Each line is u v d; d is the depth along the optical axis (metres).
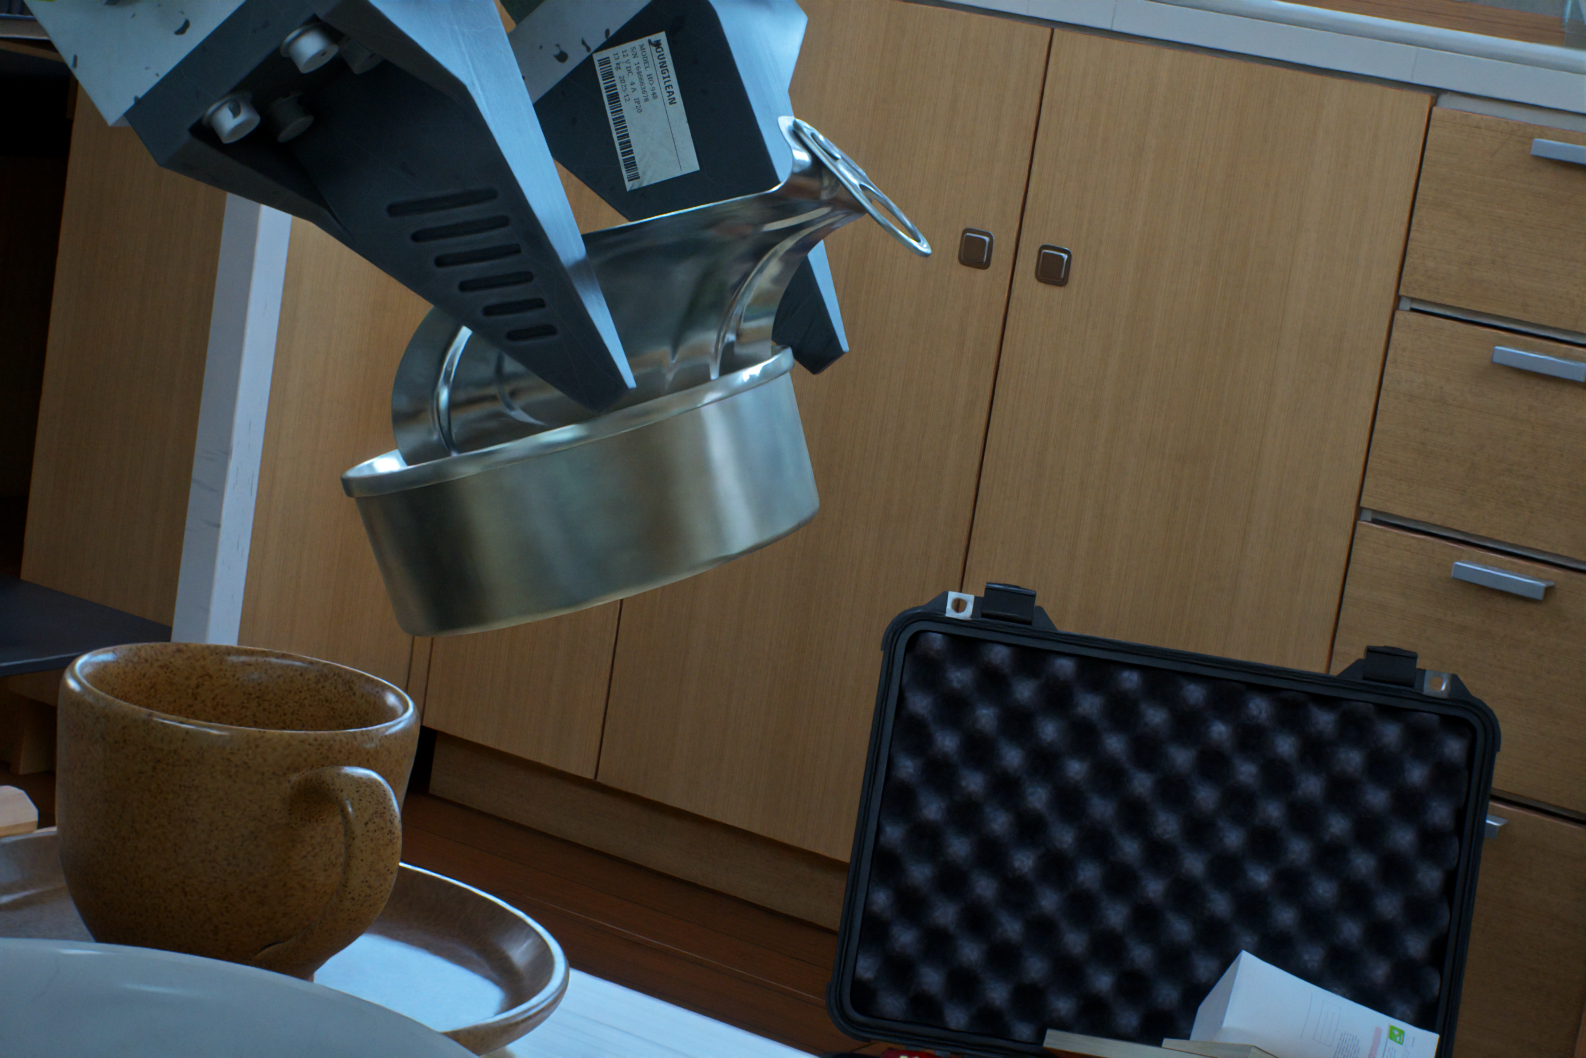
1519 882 2.966
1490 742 2.686
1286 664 3.067
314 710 0.686
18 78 3.941
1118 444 3.139
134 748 0.631
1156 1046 2.461
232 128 0.441
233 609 3.131
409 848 3.453
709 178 0.539
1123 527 3.142
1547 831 2.950
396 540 0.492
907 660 2.699
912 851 2.699
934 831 2.693
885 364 3.262
